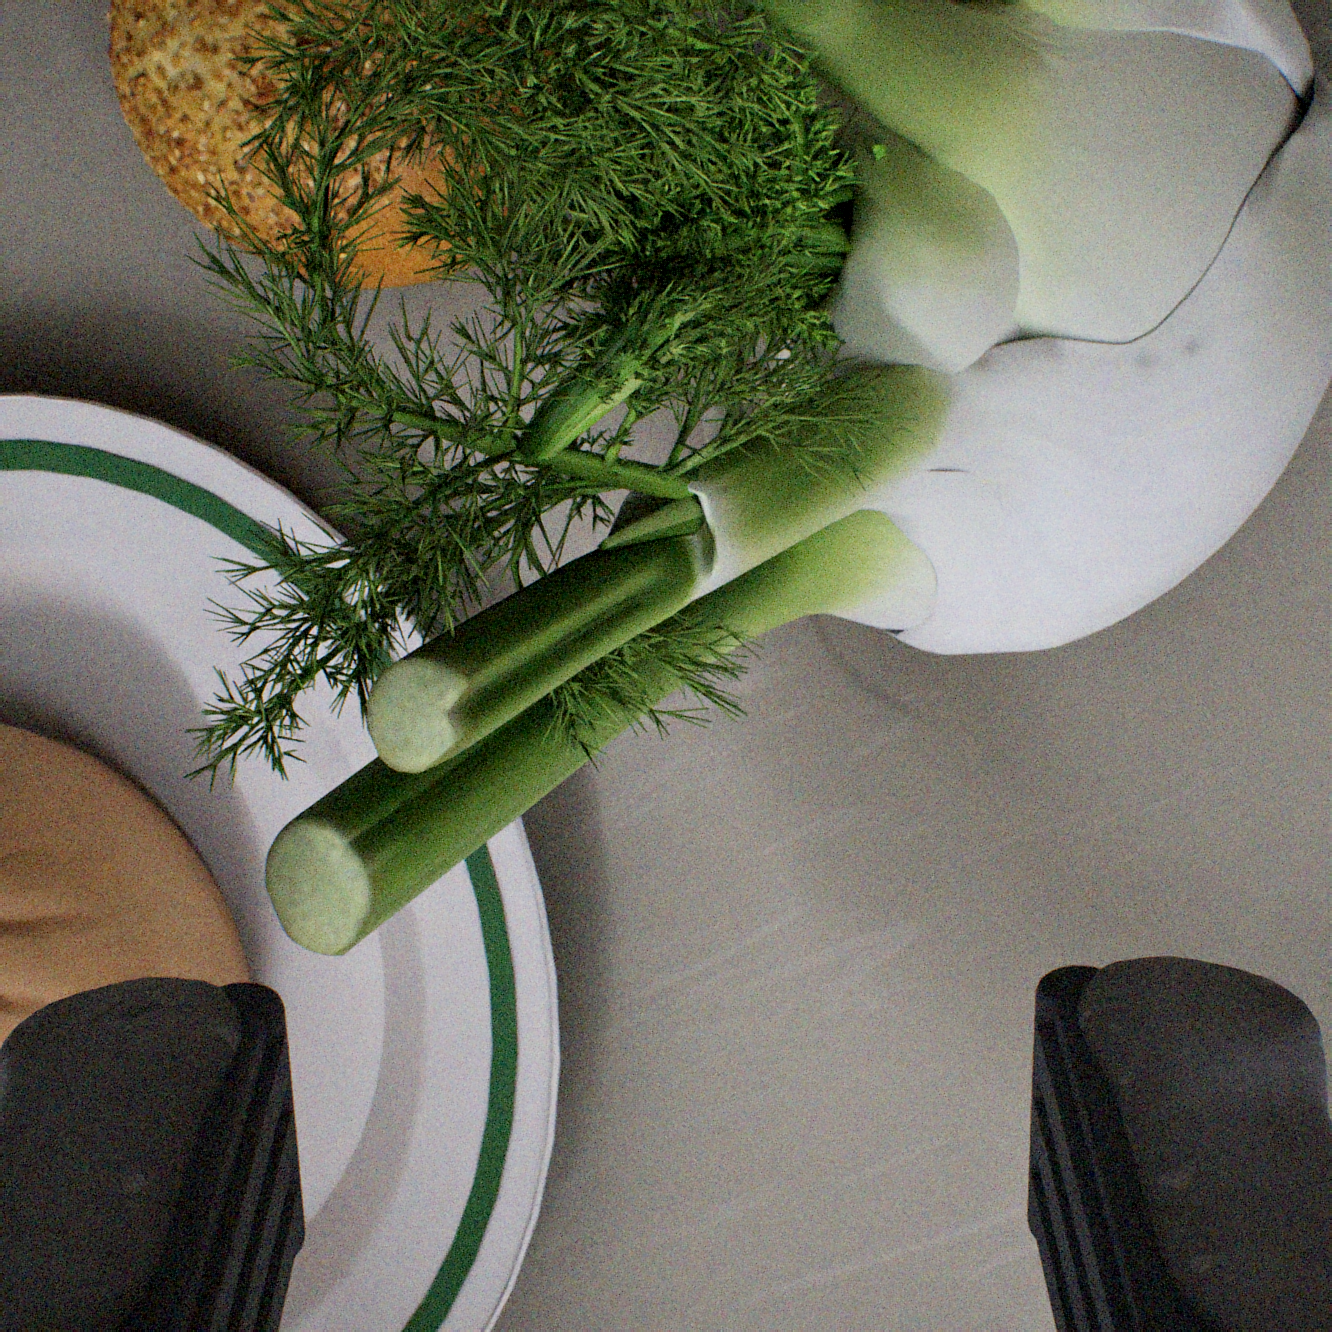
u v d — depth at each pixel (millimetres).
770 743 440
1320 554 403
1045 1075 144
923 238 319
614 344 261
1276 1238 126
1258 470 361
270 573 455
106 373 481
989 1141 433
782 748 439
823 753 437
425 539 259
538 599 268
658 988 453
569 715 284
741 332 273
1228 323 346
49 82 480
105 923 449
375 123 238
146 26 431
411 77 243
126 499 464
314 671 256
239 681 471
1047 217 327
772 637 438
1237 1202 128
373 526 262
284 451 469
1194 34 341
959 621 355
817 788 438
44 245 484
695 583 289
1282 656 407
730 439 301
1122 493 345
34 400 466
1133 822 418
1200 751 413
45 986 442
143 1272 126
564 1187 463
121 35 436
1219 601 409
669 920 450
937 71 302
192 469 456
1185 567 367
